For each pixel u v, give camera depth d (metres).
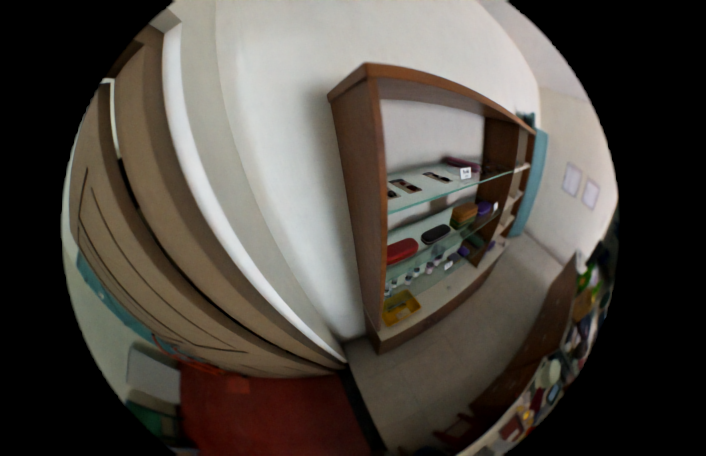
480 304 1.321
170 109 0.102
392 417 0.662
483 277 1.122
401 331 0.754
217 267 0.220
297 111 0.353
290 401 0.888
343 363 1.158
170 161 0.132
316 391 0.995
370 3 0.147
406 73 0.169
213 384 0.867
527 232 1.781
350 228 0.620
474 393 0.548
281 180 0.444
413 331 0.978
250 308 0.293
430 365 1.010
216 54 0.159
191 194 0.187
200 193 0.198
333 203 0.541
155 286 0.161
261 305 0.333
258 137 0.356
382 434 0.520
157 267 0.144
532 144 0.484
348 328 1.186
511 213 0.914
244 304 0.281
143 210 0.122
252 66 0.233
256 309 0.301
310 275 0.690
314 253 0.630
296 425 0.650
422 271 1.024
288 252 0.588
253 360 0.494
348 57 0.289
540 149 0.875
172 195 0.139
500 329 0.949
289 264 0.620
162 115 0.092
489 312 1.185
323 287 0.765
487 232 0.778
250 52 0.203
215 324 0.256
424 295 0.899
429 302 0.849
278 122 0.353
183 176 0.167
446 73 0.355
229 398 0.774
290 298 0.473
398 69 0.163
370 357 1.248
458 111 0.459
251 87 0.271
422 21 0.193
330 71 0.307
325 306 0.872
